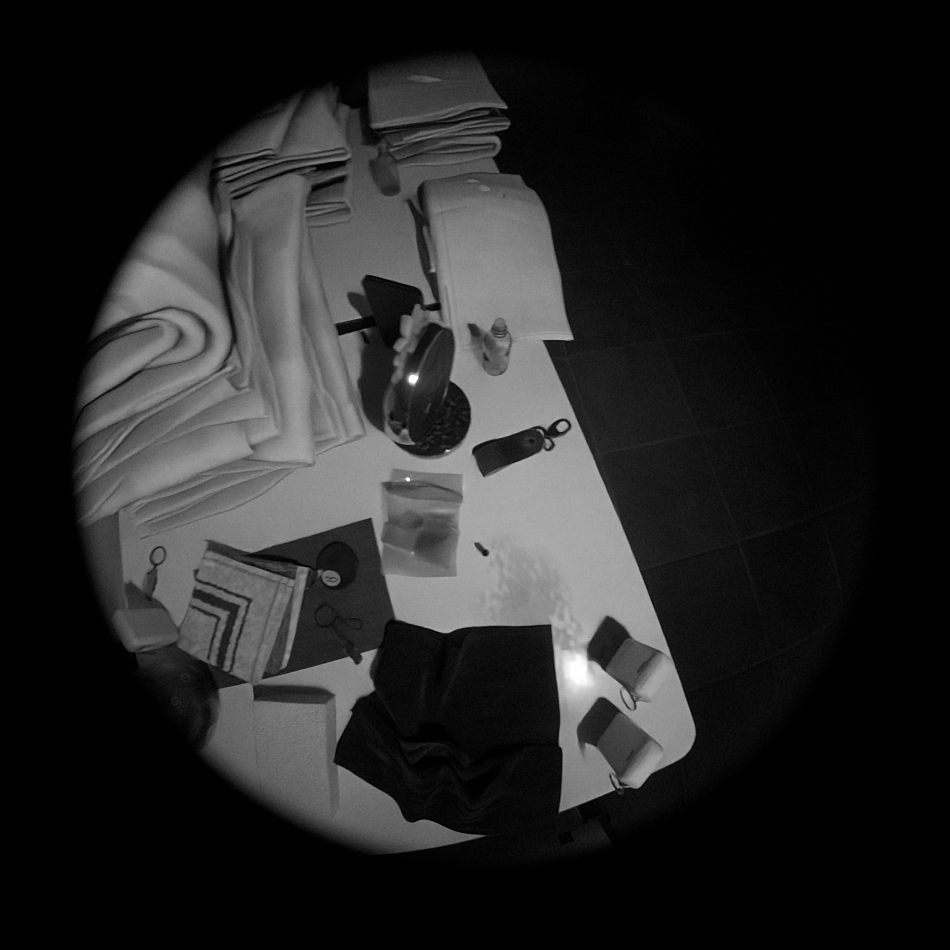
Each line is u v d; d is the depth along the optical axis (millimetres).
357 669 414
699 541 1198
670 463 1282
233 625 388
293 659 412
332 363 484
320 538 457
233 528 461
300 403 379
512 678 412
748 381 1399
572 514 476
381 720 385
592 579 452
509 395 528
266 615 393
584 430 1315
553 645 426
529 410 521
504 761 364
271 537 459
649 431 1319
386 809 364
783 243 1688
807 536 1206
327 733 364
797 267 1634
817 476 1279
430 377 387
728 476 1272
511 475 491
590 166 1796
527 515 475
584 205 1687
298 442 371
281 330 387
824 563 1174
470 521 471
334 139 491
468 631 431
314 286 529
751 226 1710
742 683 1054
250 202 447
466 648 415
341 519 469
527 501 481
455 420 490
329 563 439
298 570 434
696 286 1545
